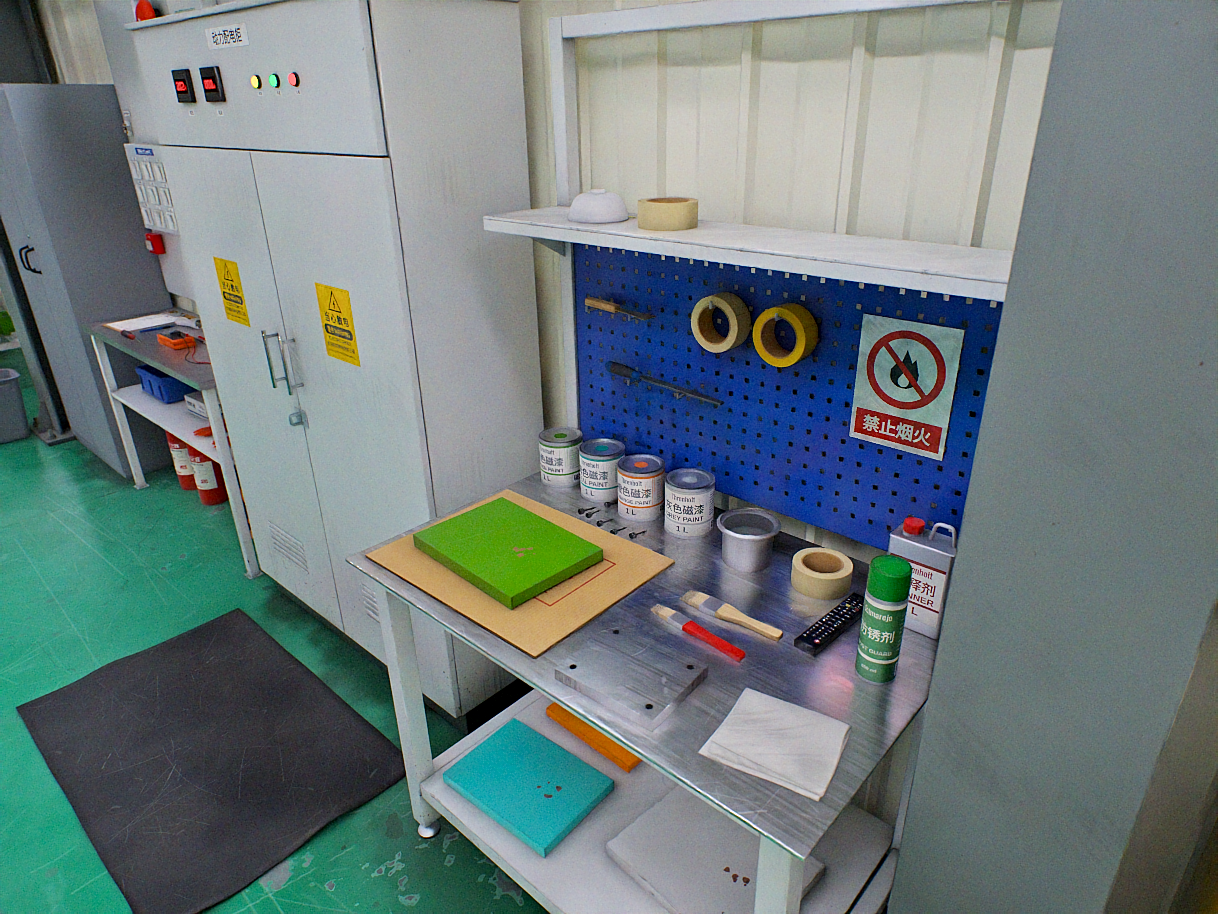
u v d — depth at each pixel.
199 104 2.068
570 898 1.616
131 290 3.725
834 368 1.487
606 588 1.529
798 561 1.533
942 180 1.312
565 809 1.783
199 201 2.264
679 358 1.737
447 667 2.151
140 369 3.551
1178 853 1.409
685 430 1.796
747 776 1.109
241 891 1.857
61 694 2.485
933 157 1.310
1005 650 0.977
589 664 1.302
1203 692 1.295
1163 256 0.740
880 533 1.535
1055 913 1.051
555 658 1.351
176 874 1.894
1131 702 0.894
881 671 1.262
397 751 2.244
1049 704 0.961
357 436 2.070
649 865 1.649
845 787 1.089
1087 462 0.843
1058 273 0.804
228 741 2.290
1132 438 0.807
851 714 1.217
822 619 1.404
